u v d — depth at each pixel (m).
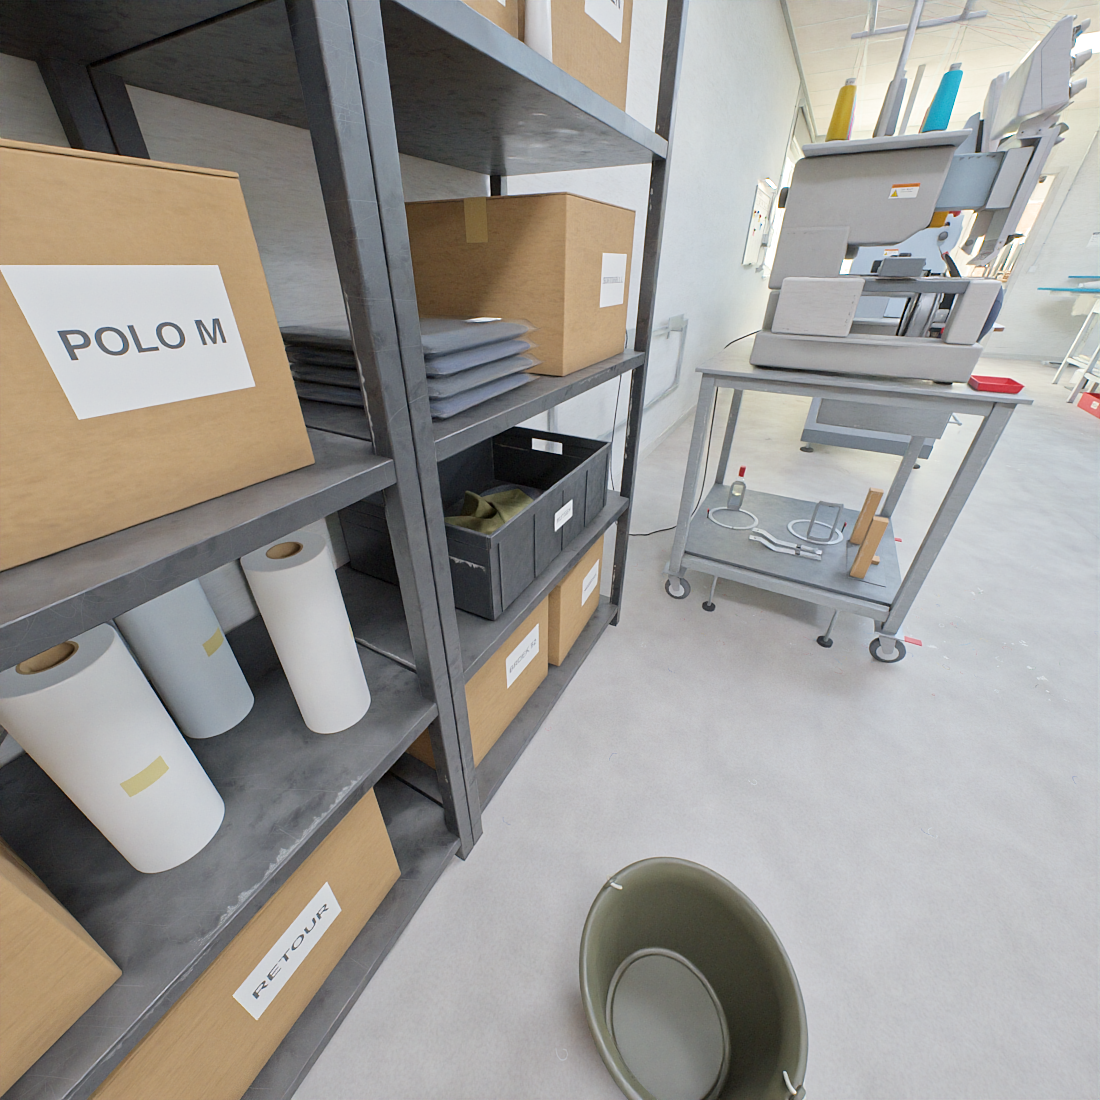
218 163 0.720
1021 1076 0.761
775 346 1.320
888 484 2.819
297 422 0.496
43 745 0.423
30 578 0.335
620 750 1.270
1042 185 9.277
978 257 1.325
